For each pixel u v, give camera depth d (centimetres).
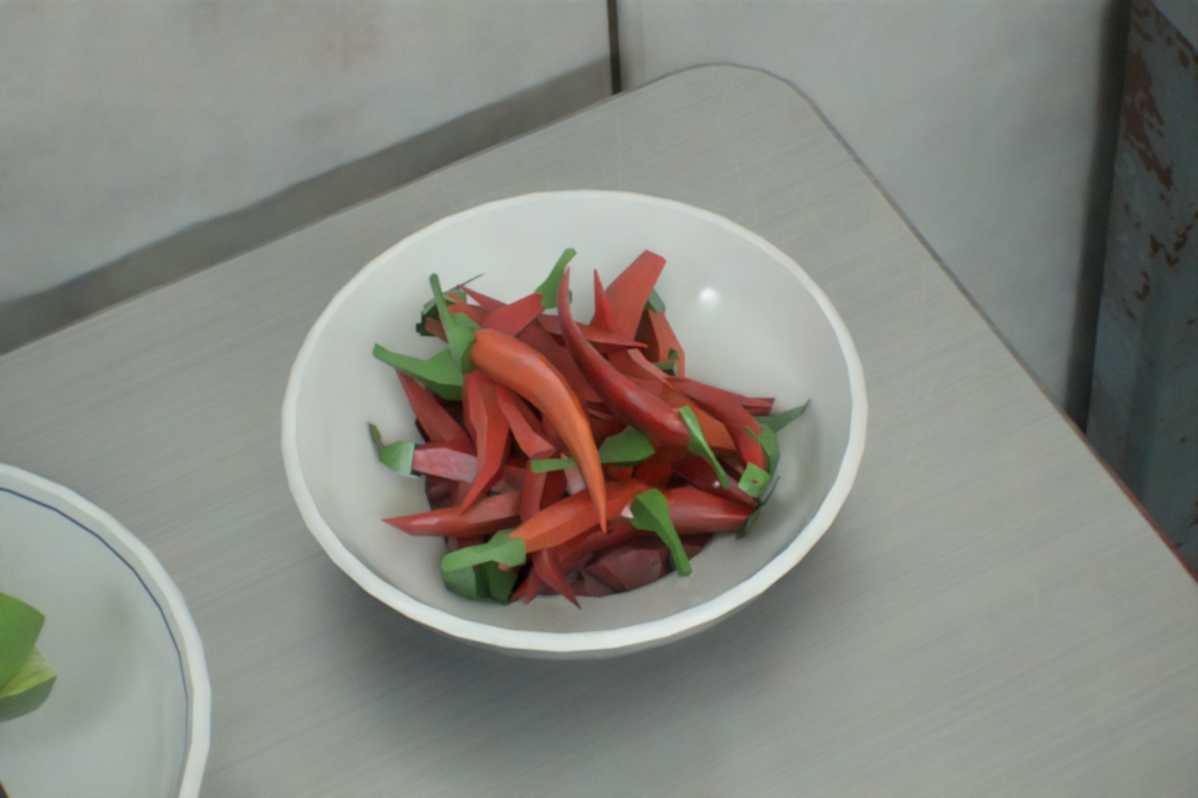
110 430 55.8
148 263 62.0
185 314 57.4
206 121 60.2
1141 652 51.9
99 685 51.1
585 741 51.4
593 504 51.1
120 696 50.8
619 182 58.8
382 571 51.8
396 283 54.9
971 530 53.6
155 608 50.4
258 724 51.9
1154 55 69.3
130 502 54.8
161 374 56.5
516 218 55.4
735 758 51.0
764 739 51.2
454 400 54.3
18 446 55.7
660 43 64.8
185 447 55.5
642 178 58.8
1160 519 80.1
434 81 62.4
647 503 51.2
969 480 54.2
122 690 50.8
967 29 69.1
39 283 61.0
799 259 57.4
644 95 60.1
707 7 64.7
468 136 63.9
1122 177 73.0
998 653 52.0
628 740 51.3
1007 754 50.8
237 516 54.5
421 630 52.9
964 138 71.7
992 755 50.8
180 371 56.5
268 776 51.3
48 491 51.5
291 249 58.2
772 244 57.7
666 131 59.5
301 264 58.0
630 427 52.2
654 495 51.4
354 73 61.2
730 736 51.3
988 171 73.0
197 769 48.1
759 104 59.9
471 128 63.8
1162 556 53.0
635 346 53.2
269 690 52.3
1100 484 54.0
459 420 54.0
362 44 60.8
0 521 52.1
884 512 53.9
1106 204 76.1
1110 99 73.3
